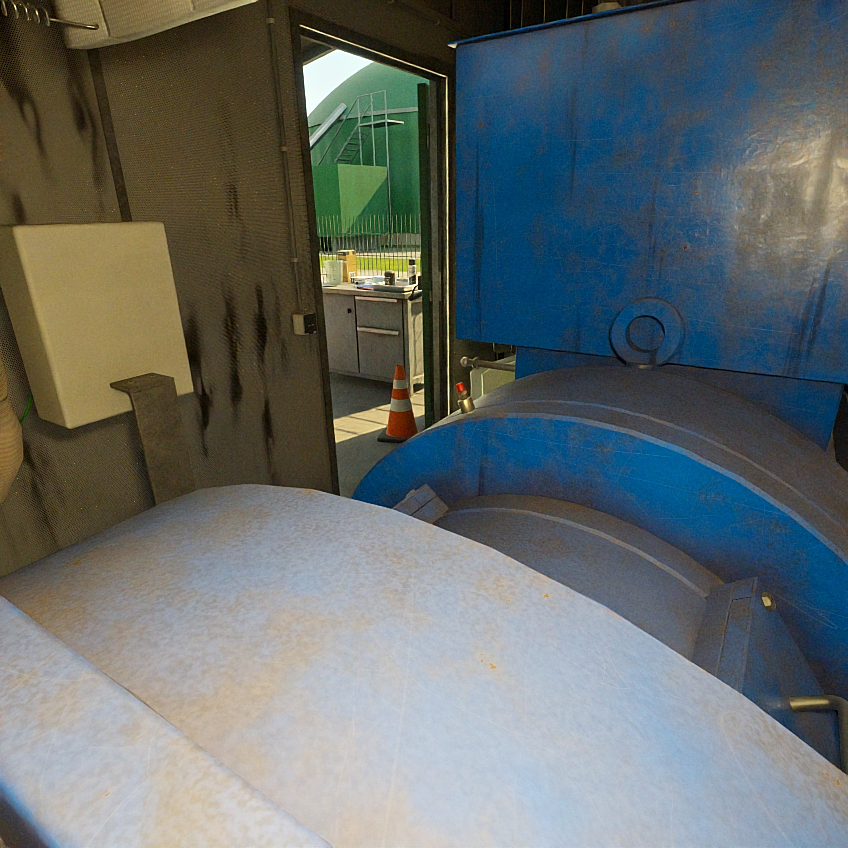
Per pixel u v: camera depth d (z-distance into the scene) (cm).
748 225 70.8
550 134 80.3
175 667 19.0
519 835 15.3
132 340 72.7
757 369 75.4
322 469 242.8
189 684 18.4
